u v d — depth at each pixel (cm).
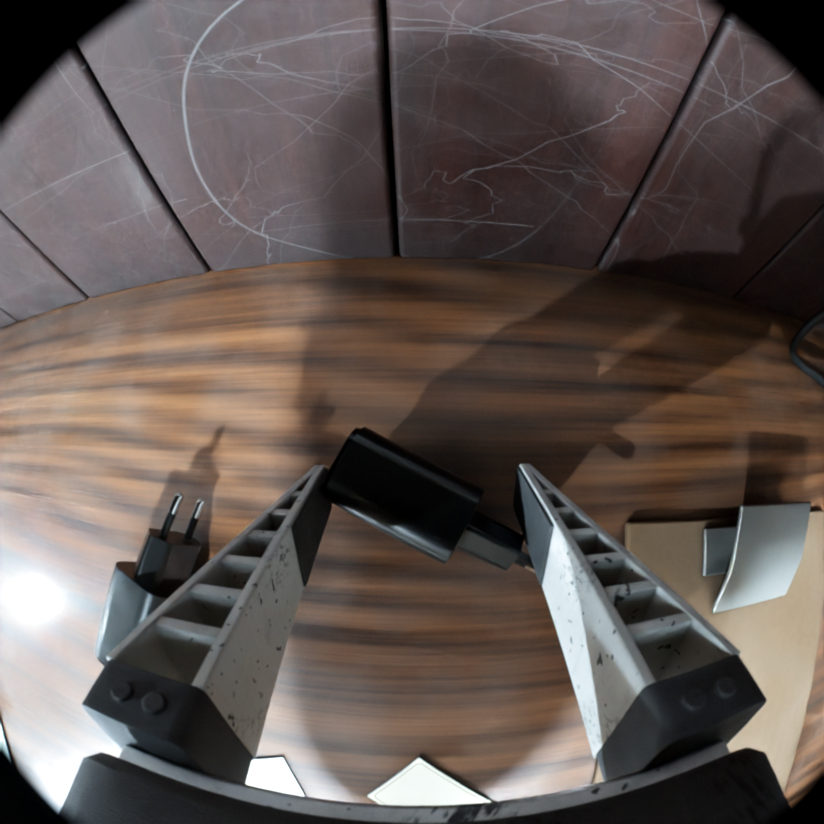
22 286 15.8
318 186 14.4
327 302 18.9
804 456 17.0
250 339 18.4
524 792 12.7
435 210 16.1
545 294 19.2
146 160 10.9
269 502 16.3
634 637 6.0
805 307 18.0
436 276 19.4
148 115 8.8
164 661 6.0
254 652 6.9
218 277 19.5
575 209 15.3
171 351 18.3
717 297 19.7
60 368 18.2
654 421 17.4
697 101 8.1
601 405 17.6
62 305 19.2
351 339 18.4
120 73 6.5
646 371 18.1
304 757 13.2
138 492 16.3
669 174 12.0
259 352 18.2
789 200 10.6
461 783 12.9
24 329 19.2
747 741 12.0
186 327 18.7
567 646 8.3
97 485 16.3
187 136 10.4
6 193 8.9
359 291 19.1
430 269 19.5
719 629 14.2
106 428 17.1
